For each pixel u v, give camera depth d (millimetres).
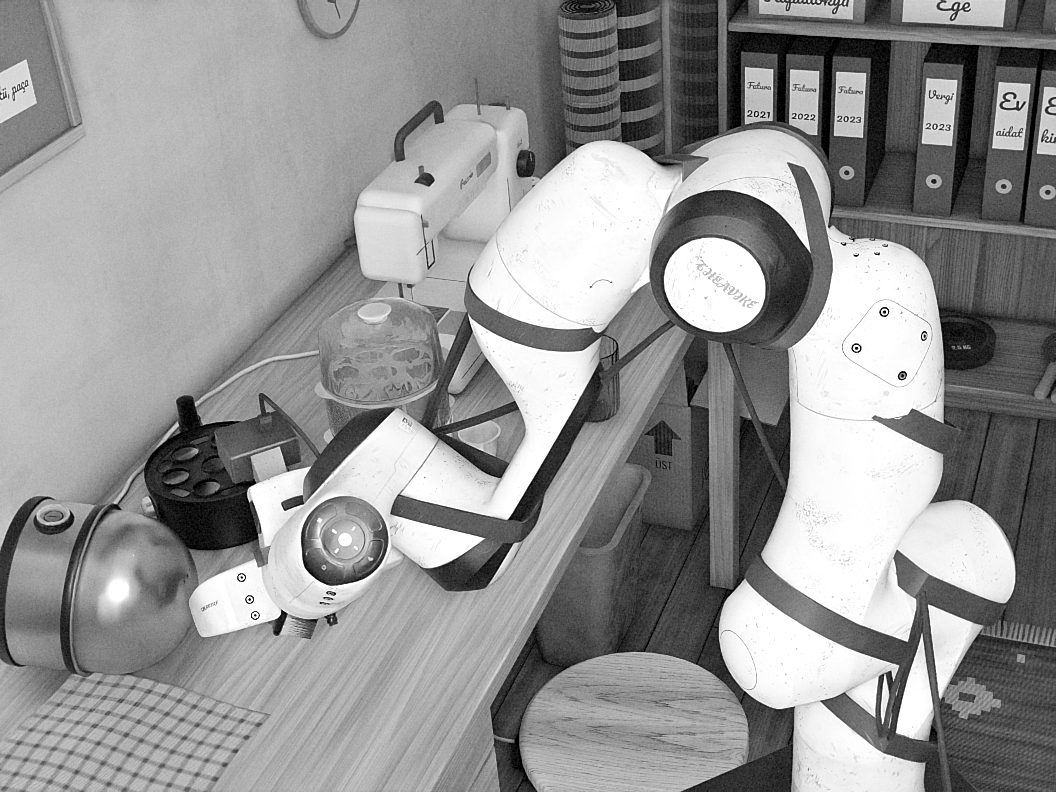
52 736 1555
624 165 1061
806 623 1107
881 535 1092
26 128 1674
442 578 1267
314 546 1178
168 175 1960
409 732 1524
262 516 1314
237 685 1600
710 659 2663
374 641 1643
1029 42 2764
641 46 3200
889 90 3227
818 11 2909
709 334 1007
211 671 1621
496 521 1229
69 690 1611
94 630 1525
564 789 1842
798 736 1255
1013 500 2978
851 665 1125
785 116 3031
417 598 1698
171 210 1977
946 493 3013
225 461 1382
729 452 2646
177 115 1960
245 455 1364
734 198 983
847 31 2876
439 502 1244
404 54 2549
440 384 1274
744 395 1175
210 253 2078
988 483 3030
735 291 976
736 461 2678
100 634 1527
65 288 1795
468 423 1301
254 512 1330
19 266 1713
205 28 1991
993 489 3013
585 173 1057
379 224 1928
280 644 1650
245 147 2124
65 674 1634
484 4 2832
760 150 1047
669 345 2118
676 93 3255
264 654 1638
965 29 2825
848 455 1070
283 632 1463
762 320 991
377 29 2445
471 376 2059
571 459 1903
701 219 975
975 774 2392
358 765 1491
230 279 2135
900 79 3205
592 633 2591
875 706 1186
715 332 1005
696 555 2907
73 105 1734
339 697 1573
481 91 2876
